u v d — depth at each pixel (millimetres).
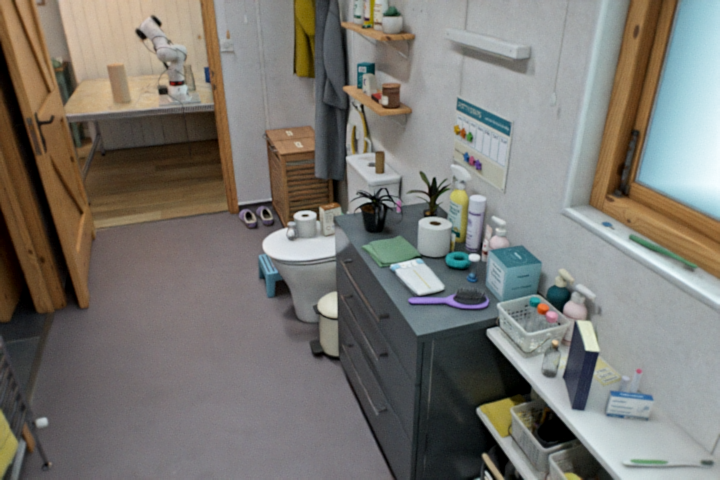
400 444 1779
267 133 3755
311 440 2163
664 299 1204
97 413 2293
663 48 1249
